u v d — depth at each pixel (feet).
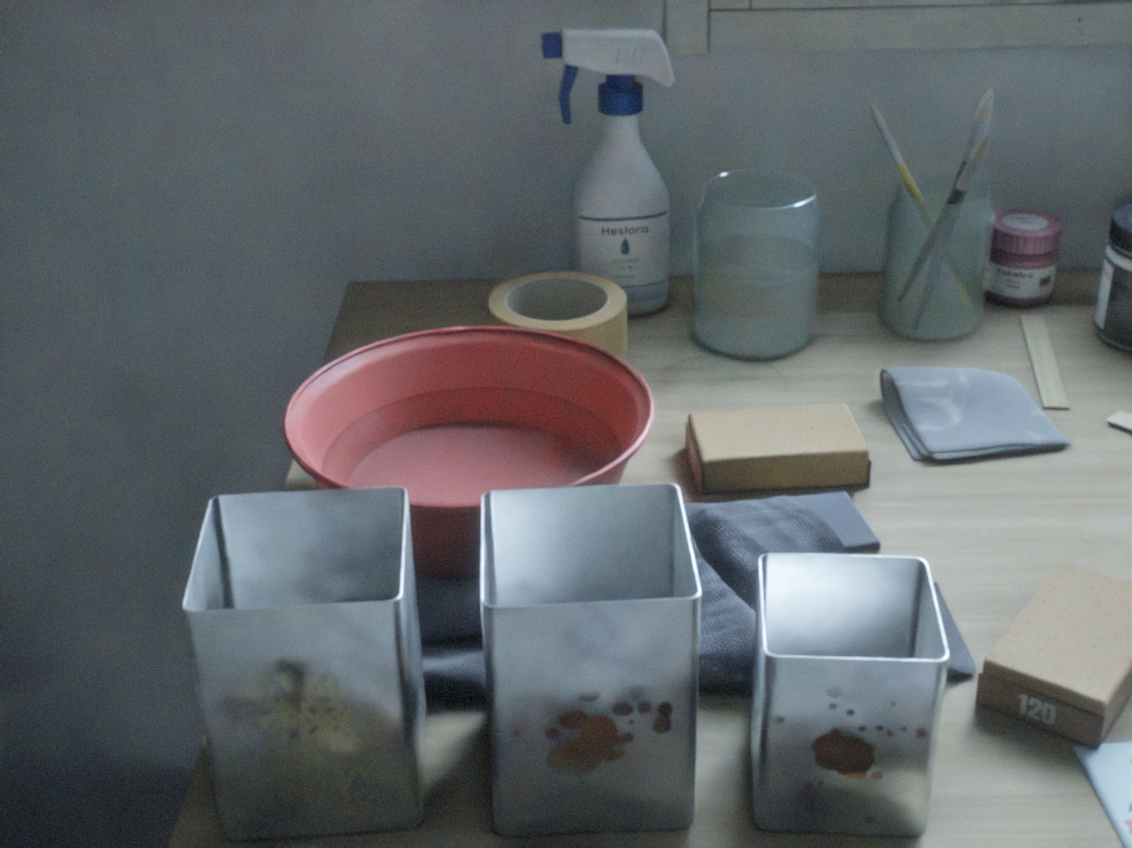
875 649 2.455
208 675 2.171
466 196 4.117
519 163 4.069
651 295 3.918
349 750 2.251
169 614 4.829
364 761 2.269
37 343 4.352
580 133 4.026
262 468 4.554
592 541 2.432
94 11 3.878
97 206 4.142
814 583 2.400
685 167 4.071
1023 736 2.505
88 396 4.437
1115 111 3.983
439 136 4.034
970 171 3.514
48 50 3.929
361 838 2.337
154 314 4.303
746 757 2.476
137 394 4.432
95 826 5.289
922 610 2.367
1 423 4.485
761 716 2.228
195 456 4.536
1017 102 3.973
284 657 2.164
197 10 3.874
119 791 5.206
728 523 2.881
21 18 3.888
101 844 5.331
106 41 3.916
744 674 2.574
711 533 2.890
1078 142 4.026
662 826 2.328
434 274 4.233
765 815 2.308
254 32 3.901
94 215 4.155
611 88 3.687
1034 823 2.332
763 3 3.813
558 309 3.824
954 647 2.701
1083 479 3.197
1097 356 3.686
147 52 3.929
